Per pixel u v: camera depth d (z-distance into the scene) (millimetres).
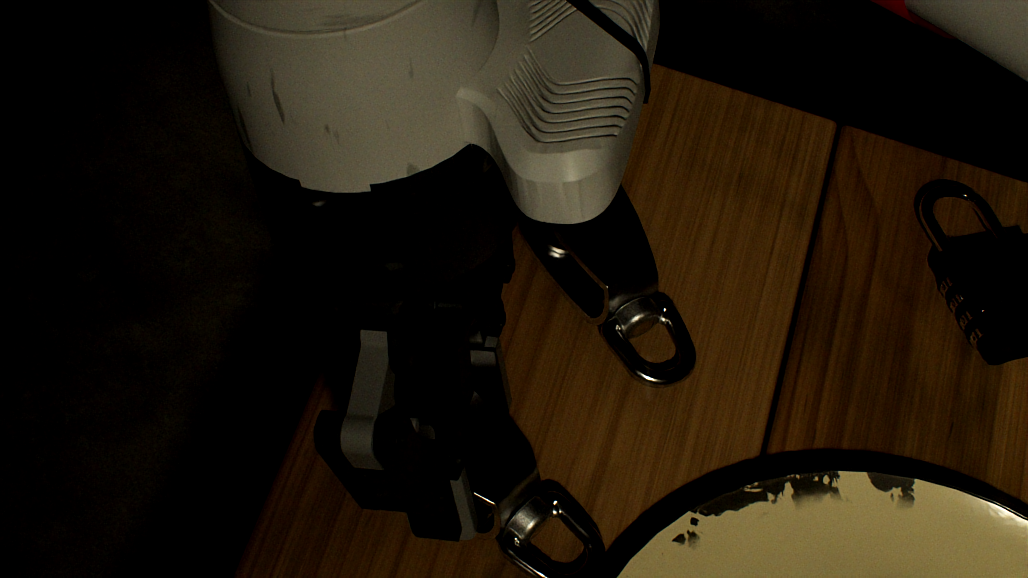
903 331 725
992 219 751
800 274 735
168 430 1532
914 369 715
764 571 644
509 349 691
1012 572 656
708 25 1909
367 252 520
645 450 674
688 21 1908
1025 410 712
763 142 772
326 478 646
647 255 693
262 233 1664
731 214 746
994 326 711
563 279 707
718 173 758
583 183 473
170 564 1462
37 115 1702
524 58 500
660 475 669
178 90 1746
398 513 643
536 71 496
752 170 762
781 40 1913
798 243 743
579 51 497
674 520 638
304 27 467
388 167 498
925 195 753
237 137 1724
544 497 639
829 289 732
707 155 763
